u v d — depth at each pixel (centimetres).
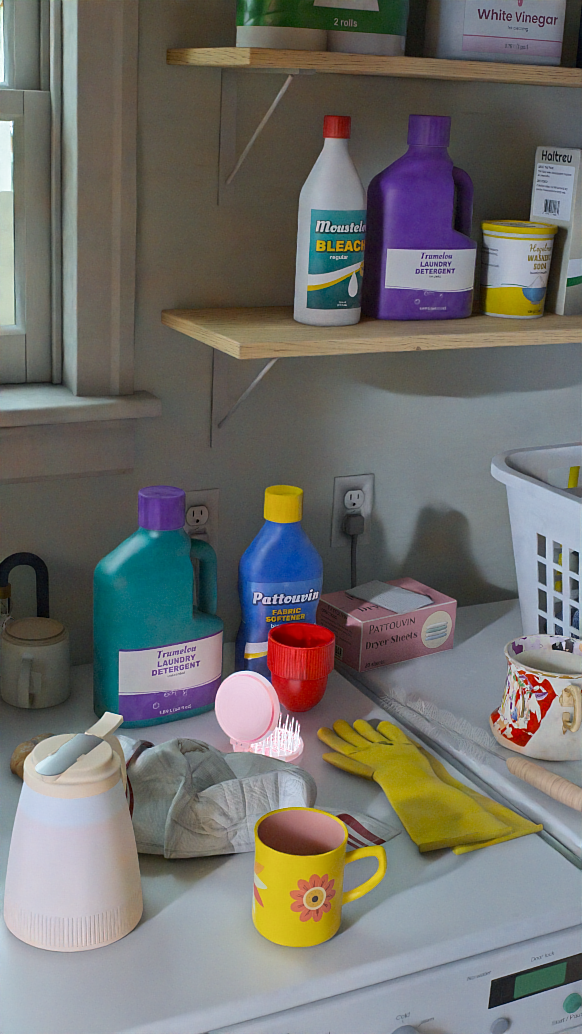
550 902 131.7
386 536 210.6
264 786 137.6
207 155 179.4
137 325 181.9
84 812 118.8
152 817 135.7
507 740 162.2
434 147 177.9
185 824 133.8
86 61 167.3
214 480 194.0
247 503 197.6
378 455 205.5
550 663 169.6
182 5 172.0
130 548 159.5
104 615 159.3
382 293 180.7
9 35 176.3
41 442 178.7
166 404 187.2
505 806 154.9
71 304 179.2
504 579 224.0
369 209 180.2
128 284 177.4
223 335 165.4
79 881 119.3
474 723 169.0
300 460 199.5
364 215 173.1
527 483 178.4
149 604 158.7
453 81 192.8
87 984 116.4
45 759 120.0
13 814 143.0
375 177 179.7
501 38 172.8
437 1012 125.9
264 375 192.8
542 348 213.7
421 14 187.5
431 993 124.8
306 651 164.7
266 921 122.8
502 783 155.3
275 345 162.9
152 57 172.2
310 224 171.0
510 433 215.7
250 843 137.7
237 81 178.2
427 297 181.9
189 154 178.2
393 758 156.0
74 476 182.6
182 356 186.2
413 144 178.4
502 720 164.5
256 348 161.8
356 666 182.5
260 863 122.1
